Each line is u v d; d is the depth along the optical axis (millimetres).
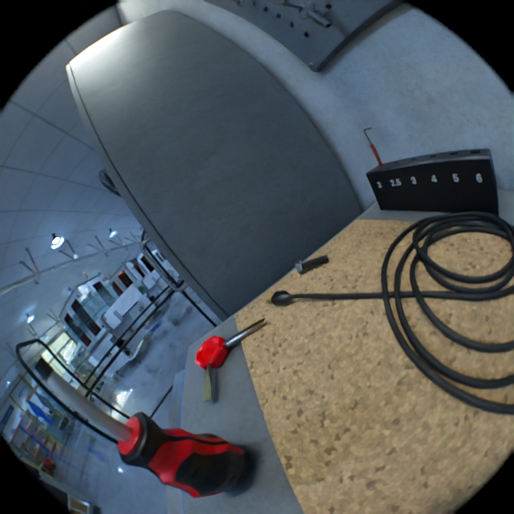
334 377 82
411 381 52
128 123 184
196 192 264
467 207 82
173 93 189
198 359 156
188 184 256
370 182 191
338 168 316
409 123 128
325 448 50
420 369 51
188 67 170
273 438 67
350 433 51
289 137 275
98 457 649
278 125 263
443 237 94
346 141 260
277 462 55
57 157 733
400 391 52
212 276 308
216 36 138
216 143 248
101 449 794
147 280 4572
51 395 245
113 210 3169
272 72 218
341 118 223
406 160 135
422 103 85
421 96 77
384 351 75
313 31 72
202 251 292
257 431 79
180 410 143
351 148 264
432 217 117
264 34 118
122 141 193
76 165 1144
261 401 94
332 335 108
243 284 327
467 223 78
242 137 255
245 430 82
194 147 240
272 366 115
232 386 123
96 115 145
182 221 270
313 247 346
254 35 127
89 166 1401
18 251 810
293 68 181
